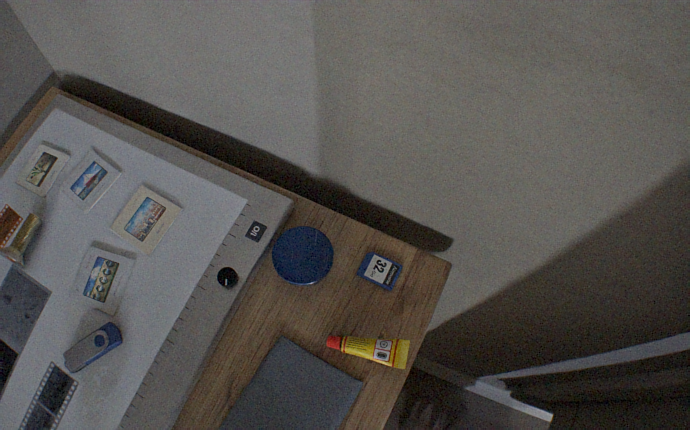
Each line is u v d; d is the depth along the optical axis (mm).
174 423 287
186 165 363
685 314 277
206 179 357
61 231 335
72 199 346
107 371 286
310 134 323
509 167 245
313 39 228
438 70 206
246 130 366
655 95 149
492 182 267
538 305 404
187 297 314
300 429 284
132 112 457
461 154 258
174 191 352
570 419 679
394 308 329
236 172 379
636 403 519
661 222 211
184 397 284
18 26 374
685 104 143
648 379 416
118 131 380
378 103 253
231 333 319
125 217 339
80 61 397
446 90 216
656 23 123
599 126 182
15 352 287
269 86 290
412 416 1053
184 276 321
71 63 413
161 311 308
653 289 273
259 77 285
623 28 134
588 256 283
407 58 209
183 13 255
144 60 335
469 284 440
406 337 319
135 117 467
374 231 356
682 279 243
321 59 240
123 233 333
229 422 283
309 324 323
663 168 179
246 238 335
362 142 300
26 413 266
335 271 341
